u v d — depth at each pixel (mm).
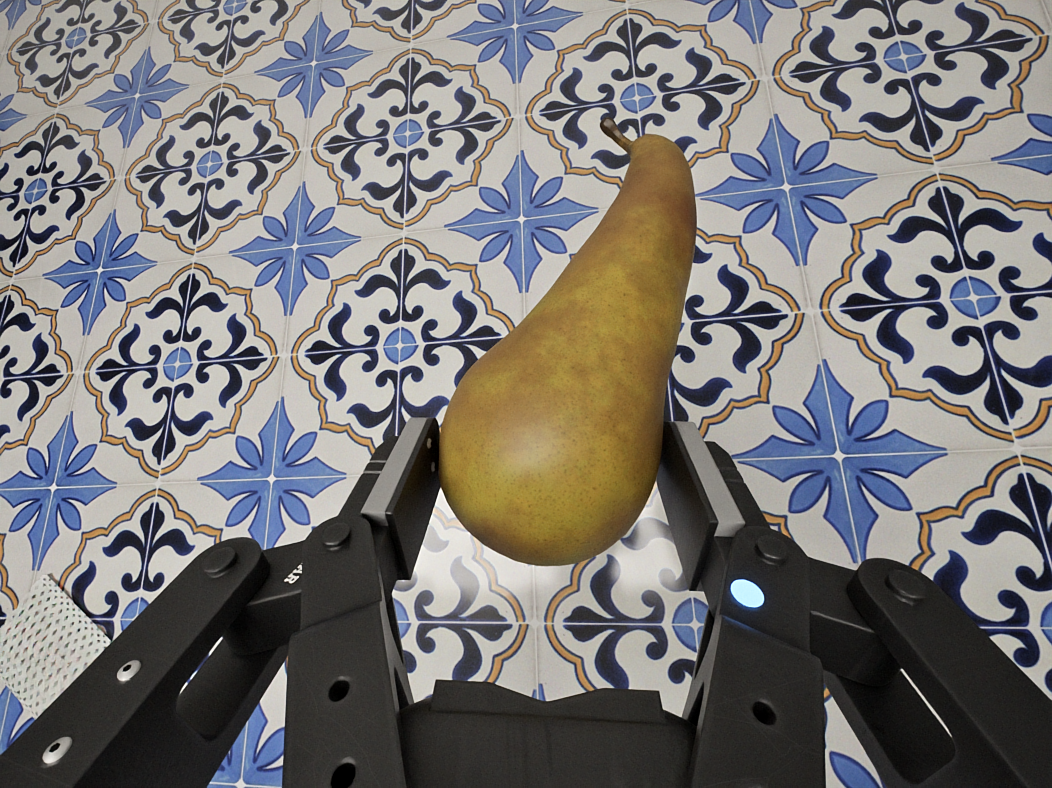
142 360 372
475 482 94
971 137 307
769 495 275
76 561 338
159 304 382
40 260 416
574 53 375
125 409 363
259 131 410
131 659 60
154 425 355
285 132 405
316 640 57
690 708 65
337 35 423
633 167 122
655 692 57
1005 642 241
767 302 303
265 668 77
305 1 441
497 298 334
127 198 417
